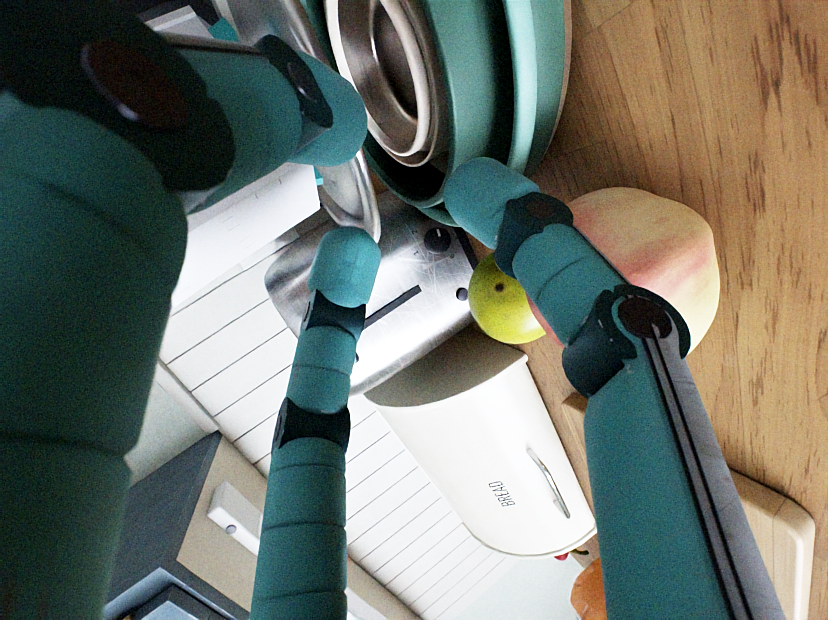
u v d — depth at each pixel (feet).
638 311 0.185
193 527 1.223
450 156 0.490
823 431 0.421
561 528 1.538
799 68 0.264
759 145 0.322
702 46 0.315
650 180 0.453
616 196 0.389
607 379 0.193
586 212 0.391
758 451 0.539
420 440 1.399
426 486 2.496
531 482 1.396
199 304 1.716
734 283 0.429
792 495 0.522
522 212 0.249
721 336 0.490
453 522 2.671
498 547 1.727
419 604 2.704
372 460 2.279
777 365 0.434
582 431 1.016
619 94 0.419
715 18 0.293
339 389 0.299
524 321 0.676
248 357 1.860
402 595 2.611
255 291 1.818
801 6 0.242
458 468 1.405
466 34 0.366
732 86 0.313
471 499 1.520
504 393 1.217
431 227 0.967
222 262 0.483
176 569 1.032
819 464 0.450
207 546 1.225
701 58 0.321
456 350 1.465
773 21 0.261
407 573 2.586
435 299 1.021
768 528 0.537
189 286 0.470
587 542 2.074
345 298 0.323
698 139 0.370
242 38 0.557
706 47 0.312
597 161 0.511
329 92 0.190
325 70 0.190
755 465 0.561
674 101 0.368
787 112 0.288
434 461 1.457
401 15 0.425
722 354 0.505
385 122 0.719
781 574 0.568
